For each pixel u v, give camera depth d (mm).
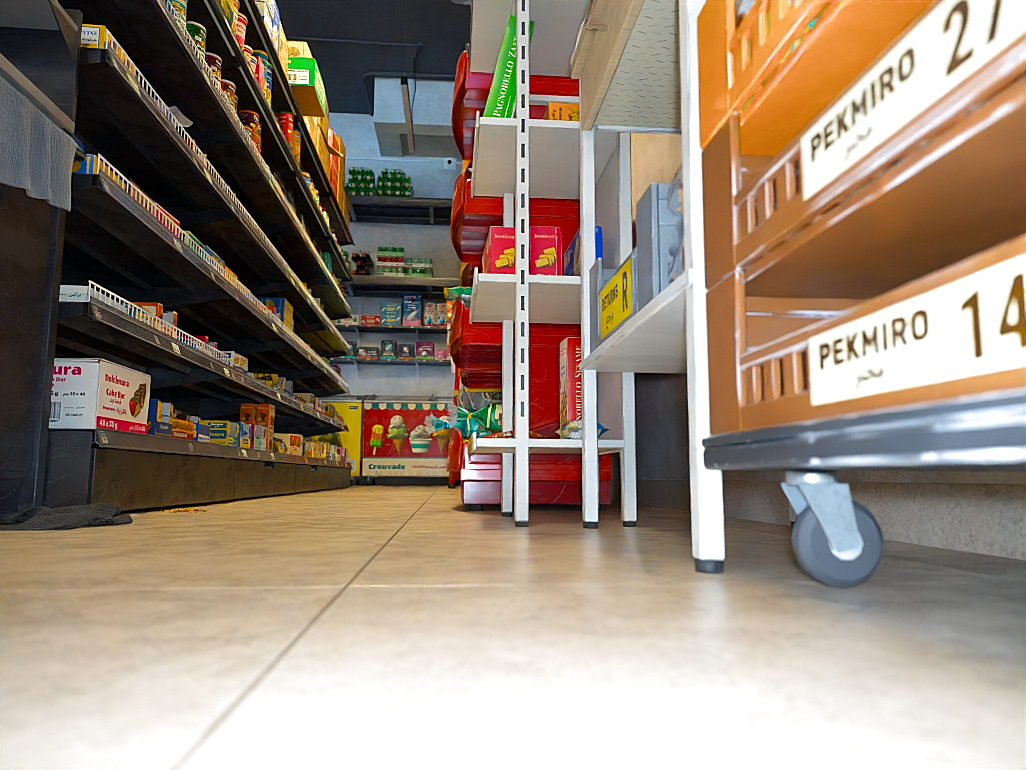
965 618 477
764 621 459
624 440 1340
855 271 599
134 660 358
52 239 1535
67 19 1570
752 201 602
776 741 251
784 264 580
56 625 443
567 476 1916
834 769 228
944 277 357
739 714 279
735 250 621
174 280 2404
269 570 697
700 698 299
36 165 1376
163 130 1972
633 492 1329
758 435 557
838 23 501
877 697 303
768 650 383
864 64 550
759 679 328
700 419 704
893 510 1065
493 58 1721
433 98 7306
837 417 447
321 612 488
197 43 2308
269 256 3056
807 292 667
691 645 392
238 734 256
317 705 288
